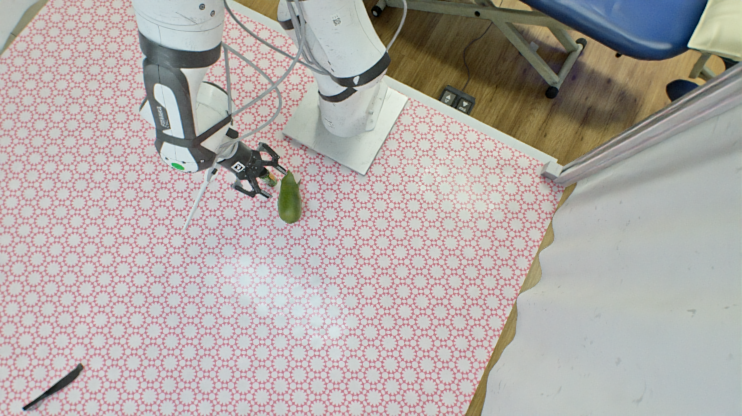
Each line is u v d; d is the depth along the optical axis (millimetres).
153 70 474
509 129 2003
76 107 1045
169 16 427
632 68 2089
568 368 643
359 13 599
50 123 1034
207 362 898
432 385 889
